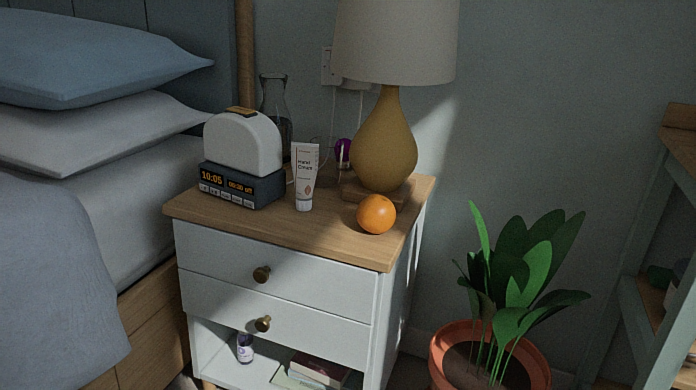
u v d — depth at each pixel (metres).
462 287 1.164
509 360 0.978
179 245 0.880
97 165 0.889
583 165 0.949
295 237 0.775
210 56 1.075
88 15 1.156
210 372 1.054
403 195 0.891
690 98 0.839
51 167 0.760
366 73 0.740
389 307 0.876
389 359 1.028
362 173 0.873
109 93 0.854
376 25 0.712
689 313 0.646
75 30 0.888
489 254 0.914
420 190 0.980
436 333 1.037
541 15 0.872
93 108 0.899
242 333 1.042
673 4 0.795
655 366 0.695
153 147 1.058
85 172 0.913
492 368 1.001
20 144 0.796
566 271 1.050
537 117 0.945
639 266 0.932
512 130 0.973
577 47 0.871
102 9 1.132
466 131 1.008
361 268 0.749
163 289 1.008
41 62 0.753
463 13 0.919
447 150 1.040
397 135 0.845
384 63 0.726
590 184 0.958
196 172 1.053
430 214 1.117
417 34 0.711
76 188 0.842
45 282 0.648
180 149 1.053
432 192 1.093
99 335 0.733
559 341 1.125
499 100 0.959
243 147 0.829
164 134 0.976
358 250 0.750
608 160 0.928
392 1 0.695
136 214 0.904
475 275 0.946
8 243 0.614
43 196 0.683
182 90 1.140
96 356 0.727
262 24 1.083
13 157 0.786
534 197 1.011
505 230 0.951
